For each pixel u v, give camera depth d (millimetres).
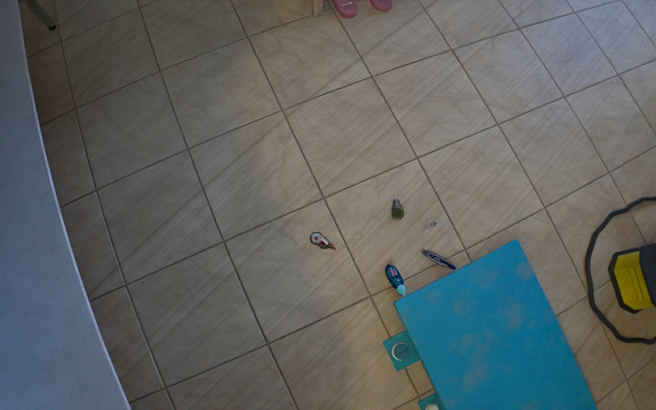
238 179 1223
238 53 1327
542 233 1256
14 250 900
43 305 877
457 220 1244
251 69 1315
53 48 1289
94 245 1142
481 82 1370
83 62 1282
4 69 1015
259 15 1370
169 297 1126
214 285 1145
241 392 1081
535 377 1108
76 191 1175
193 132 1248
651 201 1319
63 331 867
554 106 1374
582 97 1396
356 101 1313
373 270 1189
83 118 1234
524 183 1291
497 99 1359
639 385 1159
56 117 1229
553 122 1357
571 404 1095
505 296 1159
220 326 1119
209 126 1257
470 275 1166
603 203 1299
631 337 1196
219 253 1167
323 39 1363
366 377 1116
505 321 1141
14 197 931
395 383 1118
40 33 1301
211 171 1223
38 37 1297
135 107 1255
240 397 1077
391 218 1230
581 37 1468
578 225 1272
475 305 1146
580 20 1494
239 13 1367
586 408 1094
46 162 963
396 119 1311
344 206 1228
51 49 1287
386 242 1211
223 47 1329
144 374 1069
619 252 1249
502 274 1174
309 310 1149
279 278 1164
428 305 1137
